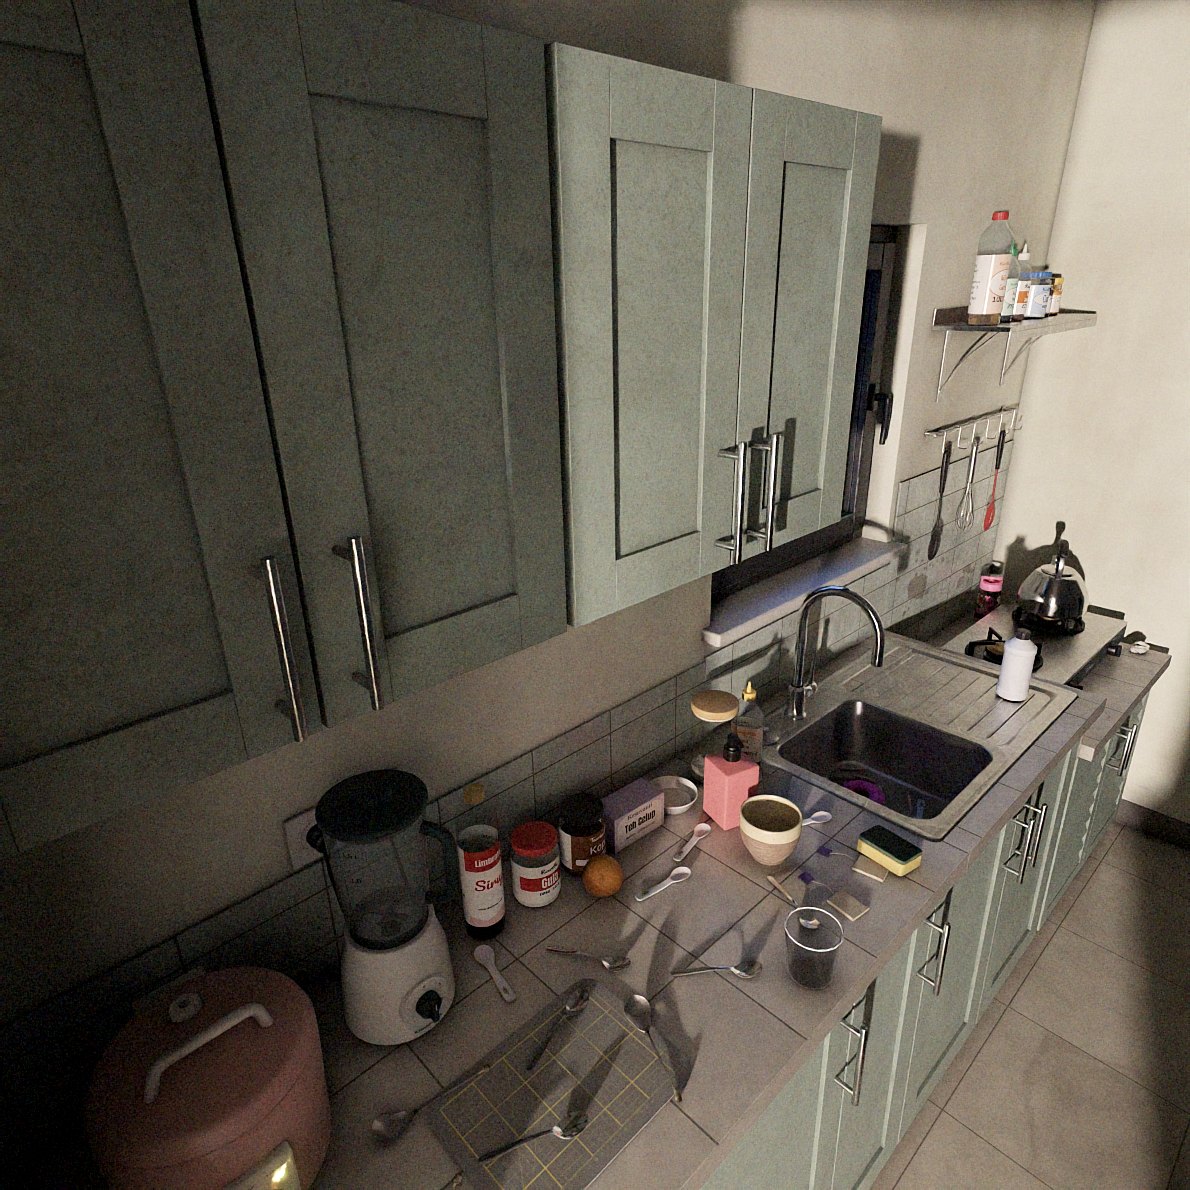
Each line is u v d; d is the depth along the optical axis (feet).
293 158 1.991
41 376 1.772
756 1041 3.649
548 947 4.158
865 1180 5.343
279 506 2.186
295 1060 2.893
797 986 3.922
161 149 1.799
